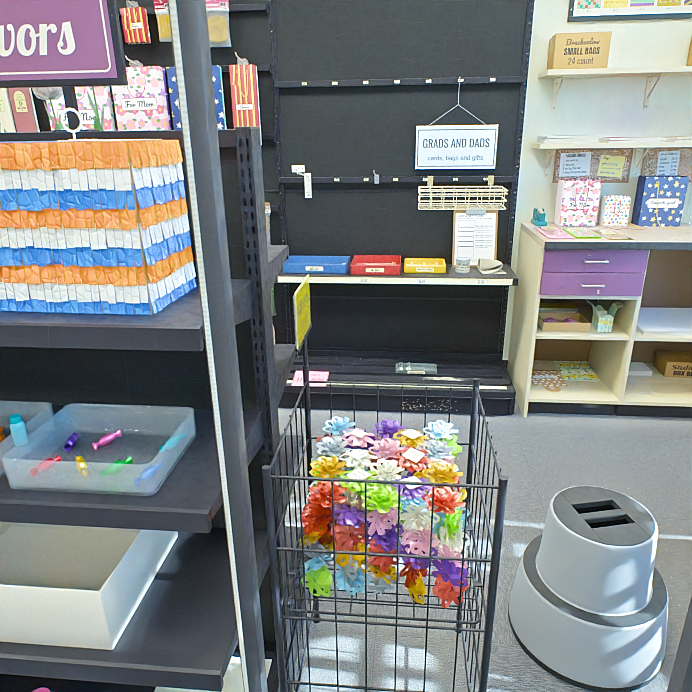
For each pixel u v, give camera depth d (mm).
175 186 921
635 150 2840
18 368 1216
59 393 1229
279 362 1412
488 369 3038
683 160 2826
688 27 2634
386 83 2740
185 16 573
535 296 2637
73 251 838
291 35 2734
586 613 1437
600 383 2961
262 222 1064
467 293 3102
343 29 2704
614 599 1419
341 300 3186
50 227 828
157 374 1189
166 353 1169
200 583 1121
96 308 865
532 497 2223
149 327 809
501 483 962
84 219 816
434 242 3021
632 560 1387
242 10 2688
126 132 1003
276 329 3287
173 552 1205
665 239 2492
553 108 2801
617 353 2804
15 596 953
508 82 2693
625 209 2816
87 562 1174
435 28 2665
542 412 2886
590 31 2677
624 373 2712
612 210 2829
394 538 1127
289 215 3044
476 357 3169
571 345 3221
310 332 3273
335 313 3217
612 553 1383
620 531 1430
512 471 2395
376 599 1629
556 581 1493
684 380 2980
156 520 864
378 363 3096
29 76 999
